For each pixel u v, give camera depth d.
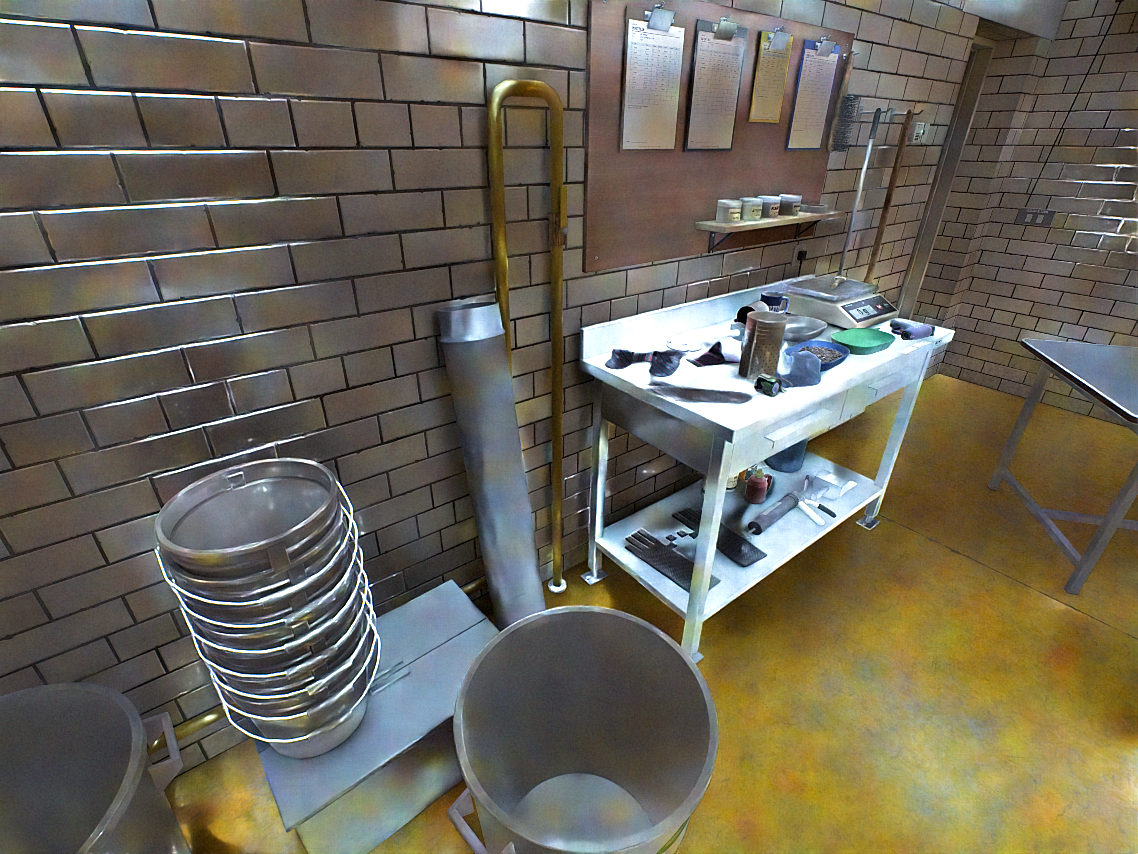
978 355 3.794
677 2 1.479
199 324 1.105
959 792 1.441
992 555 2.265
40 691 1.046
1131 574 2.172
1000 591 2.085
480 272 1.445
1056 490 2.690
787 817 1.385
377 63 1.123
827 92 1.991
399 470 1.523
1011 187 3.406
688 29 1.533
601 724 1.382
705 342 1.877
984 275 3.640
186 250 1.047
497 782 1.280
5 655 1.117
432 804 1.406
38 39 0.838
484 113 1.294
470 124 1.284
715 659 1.803
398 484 1.539
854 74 2.097
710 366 1.680
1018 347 3.603
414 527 1.630
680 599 1.769
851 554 2.264
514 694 1.259
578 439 1.924
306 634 1.004
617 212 1.625
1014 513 2.522
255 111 1.031
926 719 1.622
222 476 1.081
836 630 1.913
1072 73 3.062
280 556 0.921
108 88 0.903
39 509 1.060
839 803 1.415
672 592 1.795
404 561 1.655
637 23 1.416
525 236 1.487
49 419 1.017
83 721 1.090
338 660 1.103
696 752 1.081
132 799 0.919
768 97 1.815
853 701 1.672
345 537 1.038
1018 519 2.482
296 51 1.035
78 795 1.161
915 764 1.505
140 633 1.263
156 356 1.081
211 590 0.923
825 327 1.928
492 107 1.239
